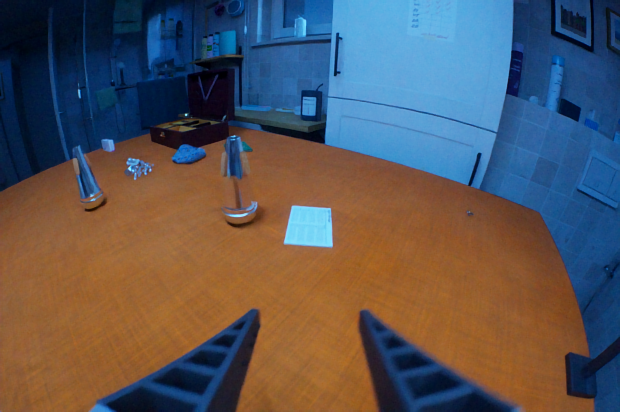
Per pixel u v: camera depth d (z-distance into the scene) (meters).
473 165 0.596
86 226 0.326
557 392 0.086
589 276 0.457
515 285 0.241
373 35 0.613
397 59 0.608
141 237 0.321
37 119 2.238
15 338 0.105
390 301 0.245
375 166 0.630
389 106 0.691
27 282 0.182
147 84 1.381
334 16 0.647
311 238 0.343
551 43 0.426
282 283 0.269
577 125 0.397
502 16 0.352
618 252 0.335
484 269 0.278
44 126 2.406
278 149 0.726
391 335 0.080
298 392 0.155
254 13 1.185
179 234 0.337
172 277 0.260
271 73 1.321
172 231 0.342
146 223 0.354
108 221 0.348
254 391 0.153
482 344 0.175
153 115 1.524
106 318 0.186
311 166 0.606
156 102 1.507
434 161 0.675
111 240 0.304
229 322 0.215
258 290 0.257
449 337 0.193
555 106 0.475
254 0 1.139
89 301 0.198
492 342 0.174
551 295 0.206
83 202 0.351
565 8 0.289
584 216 0.454
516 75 0.547
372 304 0.242
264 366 0.176
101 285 0.224
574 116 0.417
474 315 0.212
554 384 0.096
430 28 0.502
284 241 0.335
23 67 1.615
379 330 0.089
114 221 0.350
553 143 0.486
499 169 0.660
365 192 0.487
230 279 0.269
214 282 0.262
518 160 0.600
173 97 1.609
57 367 0.110
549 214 0.565
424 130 0.654
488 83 0.473
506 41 0.382
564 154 0.467
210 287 0.254
